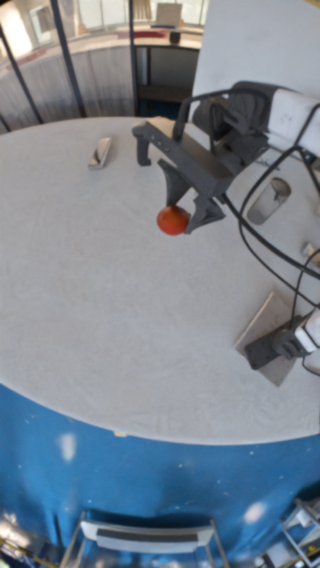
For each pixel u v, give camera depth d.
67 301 0.452
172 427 0.409
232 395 0.430
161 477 1.022
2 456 0.913
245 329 0.461
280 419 0.417
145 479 1.011
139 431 0.402
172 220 0.300
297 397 0.431
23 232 0.480
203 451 1.083
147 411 0.414
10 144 0.562
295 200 0.549
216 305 0.469
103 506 0.908
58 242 0.478
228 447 1.092
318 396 0.431
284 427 0.413
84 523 0.720
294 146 0.126
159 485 1.002
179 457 1.067
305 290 0.489
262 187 0.547
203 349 0.449
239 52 0.261
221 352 0.449
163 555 0.719
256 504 0.945
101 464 1.019
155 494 0.978
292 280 0.492
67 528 0.758
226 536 0.824
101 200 0.507
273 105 0.110
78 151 0.545
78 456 1.019
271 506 0.927
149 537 0.698
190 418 0.414
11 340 0.423
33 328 0.434
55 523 0.758
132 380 0.427
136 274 0.472
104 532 0.679
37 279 0.458
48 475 0.939
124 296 0.462
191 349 0.448
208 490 0.999
